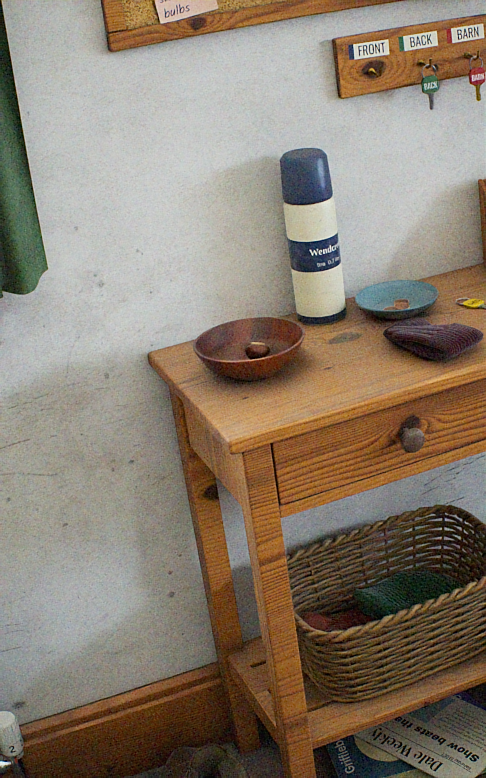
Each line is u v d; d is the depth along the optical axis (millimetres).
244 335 1830
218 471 1797
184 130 1801
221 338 1818
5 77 1630
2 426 1861
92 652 2070
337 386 1701
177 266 1877
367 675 1911
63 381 1873
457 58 1909
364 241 1984
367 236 1983
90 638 2058
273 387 1725
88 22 1687
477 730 2117
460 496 2252
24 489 1913
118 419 1932
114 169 1783
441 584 2048
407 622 1882
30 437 1885
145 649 2109
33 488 1918
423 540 2159
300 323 1927
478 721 2138
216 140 1826
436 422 1728
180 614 2110
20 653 2017
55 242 1789
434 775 2037
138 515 2008
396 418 1699
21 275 1686
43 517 1943
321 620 2036
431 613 1899
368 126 1912
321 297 1885
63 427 1900
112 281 1845
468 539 2112
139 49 1730
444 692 1937
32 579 1975
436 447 1744
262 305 1956
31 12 1651
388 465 1723
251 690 2004
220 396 1720
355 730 1893
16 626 1995
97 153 1764
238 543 2102
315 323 1905
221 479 1794
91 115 1740
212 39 1765
